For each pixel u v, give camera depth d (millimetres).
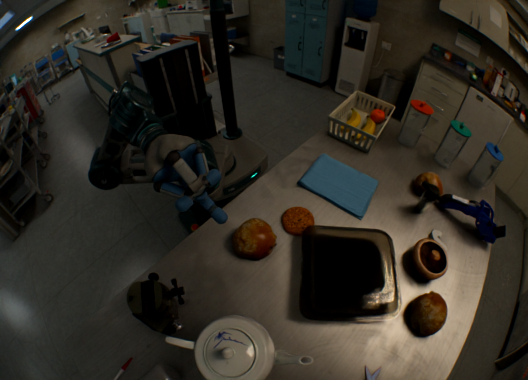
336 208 609
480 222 476
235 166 878
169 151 337
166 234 1538
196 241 563
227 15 2922
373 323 416
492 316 922
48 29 3565
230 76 786
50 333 1006
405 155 737
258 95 2697
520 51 700
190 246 555
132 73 1352
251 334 304
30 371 707
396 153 744
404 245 525
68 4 3541
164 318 398
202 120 919
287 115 2389
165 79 702
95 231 1557
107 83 1671
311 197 636
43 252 1417
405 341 378
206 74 1505
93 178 512
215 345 290
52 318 1083
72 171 2023
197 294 478
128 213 1659
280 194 647
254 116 2395
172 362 381
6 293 1100
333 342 401
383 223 571
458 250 494
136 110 378
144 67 639
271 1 2748
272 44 3308
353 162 719
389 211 594
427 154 741
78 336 391
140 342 404
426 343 363
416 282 460
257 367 273
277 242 555
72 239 1507
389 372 341
